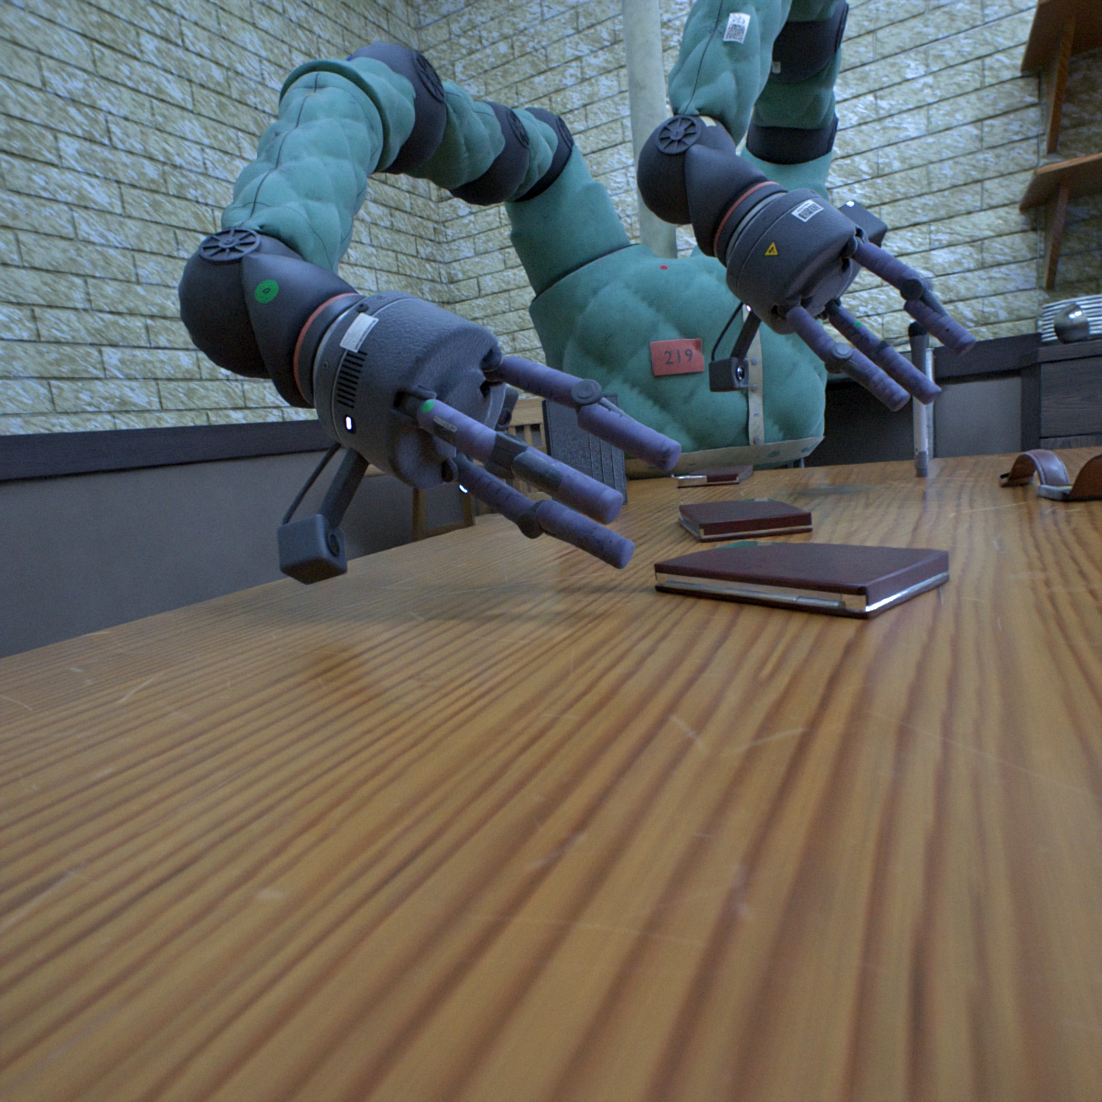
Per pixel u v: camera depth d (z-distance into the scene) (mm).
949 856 113
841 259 477
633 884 115
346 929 111
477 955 102
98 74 1465
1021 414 1747
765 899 107
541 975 97
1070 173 1443
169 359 1585
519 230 954
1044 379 1422
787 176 950
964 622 224
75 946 114
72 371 1405
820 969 93
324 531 328
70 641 343
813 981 91
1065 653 189
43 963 111
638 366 879
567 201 918
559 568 388
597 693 199
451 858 127
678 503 623
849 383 1937
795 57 791
